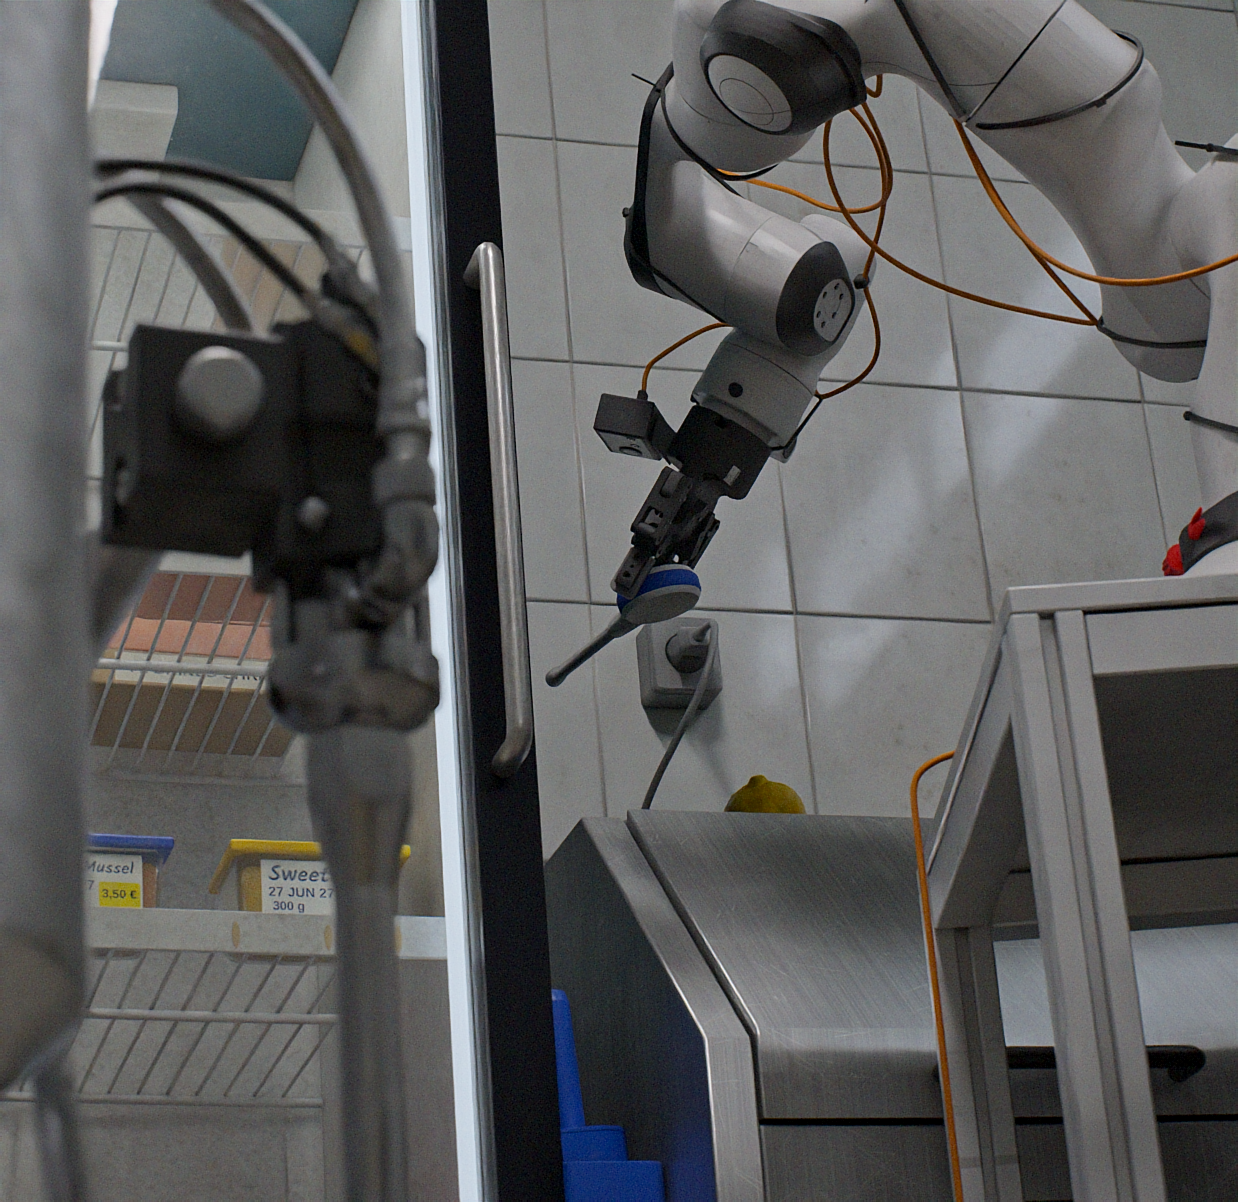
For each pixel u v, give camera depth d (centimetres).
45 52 67.3
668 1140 213.7
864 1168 206.3
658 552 247.1
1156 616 166.0
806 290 242.5
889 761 288.3
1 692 59.0
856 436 305.0
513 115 313.4
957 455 306.9
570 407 298.4
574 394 299.6
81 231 67.5
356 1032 84.7
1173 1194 210.8
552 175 311.1
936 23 200.7
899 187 321.3
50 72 67.3
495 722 212.7
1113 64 200.1
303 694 88.6
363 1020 84.8
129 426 90.6
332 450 92.3
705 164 230.8
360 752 88.0
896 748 289.1
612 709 283.8
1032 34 199.6
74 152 67.8
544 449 295.4
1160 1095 213.9
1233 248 195.3
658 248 247.1
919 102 327.9
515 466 217.1
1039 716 163.1
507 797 210.2
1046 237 322.9
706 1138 205.8
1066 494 307.8
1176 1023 217.5
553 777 279.0
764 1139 205.6
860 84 205.9
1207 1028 217.3
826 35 204.2
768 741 286.2
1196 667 164.6
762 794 257.4
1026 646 165.1
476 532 219.6
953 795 190.3
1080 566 304.1
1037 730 162.7
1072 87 199.2
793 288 242.2
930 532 301.7
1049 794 161.0
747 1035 209.3
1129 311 205.9
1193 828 198.9
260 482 90.1
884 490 302.7
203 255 99.6
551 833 276.3
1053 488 307.8
